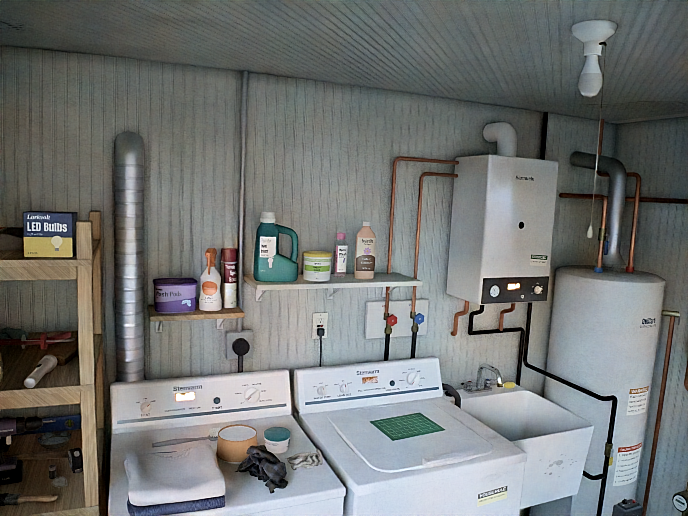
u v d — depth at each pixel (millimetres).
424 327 2529
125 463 1605
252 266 2189
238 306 2099
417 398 2356
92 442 1460
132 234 1897
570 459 2258
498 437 2006
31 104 1805
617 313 2364
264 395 2109
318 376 2202
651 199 2637
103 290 1978
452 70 1896
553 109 2565
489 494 1848
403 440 1939
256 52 1770
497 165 2268
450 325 2610
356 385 2255
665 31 1317
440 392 2401
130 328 1935
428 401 2341
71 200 1896
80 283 1398
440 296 2565
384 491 1673
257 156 2138
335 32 1510
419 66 1864
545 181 2382
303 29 1494
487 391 2651
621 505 2447
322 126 2227
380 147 2342
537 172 2358
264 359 2261
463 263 2431
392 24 1413
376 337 2435
